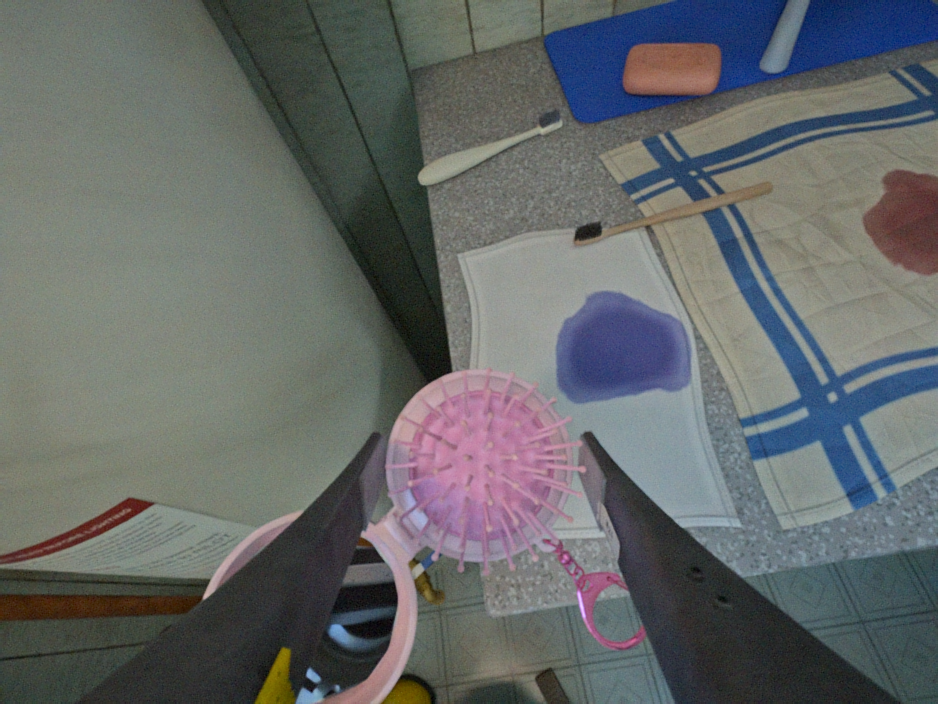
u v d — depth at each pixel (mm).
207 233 272
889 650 934
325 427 440
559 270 400
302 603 87
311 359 393
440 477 147
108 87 210
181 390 289
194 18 275
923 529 270
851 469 290
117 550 357
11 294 199
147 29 229
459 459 146
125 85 218
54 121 192
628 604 1045
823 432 303
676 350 347
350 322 455
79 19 196
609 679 986
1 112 176
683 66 455
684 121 463
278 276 338
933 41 458
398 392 593
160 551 389
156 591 798
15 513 269
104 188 215
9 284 197
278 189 342
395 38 559
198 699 65
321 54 562
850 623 964
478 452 146
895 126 415
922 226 363
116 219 223
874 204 380
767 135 435
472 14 548
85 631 666
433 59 586
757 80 468
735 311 354
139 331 252
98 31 204
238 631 76
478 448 146
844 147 413
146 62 228
